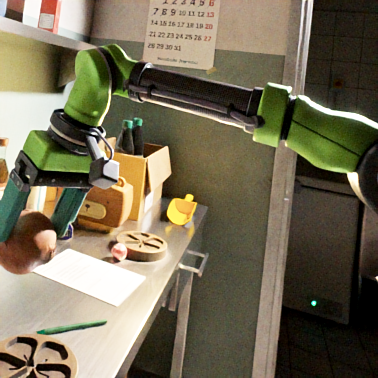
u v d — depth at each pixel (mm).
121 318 758
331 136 360
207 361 1553
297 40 1558
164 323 1623
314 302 2517
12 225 472
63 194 539
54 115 480
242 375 1507
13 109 1363
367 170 341
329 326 2476
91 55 465
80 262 959
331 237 2525
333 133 361
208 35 1680
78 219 1248
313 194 2585
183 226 1310
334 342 2314
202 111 425
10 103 1344
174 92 433
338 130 360
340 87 3141
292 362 2086
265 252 1517
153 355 1625
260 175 1559
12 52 1326
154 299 841
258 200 1552
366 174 340
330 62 3250
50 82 1575
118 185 1186
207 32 1683
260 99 397
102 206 1162
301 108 381
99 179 414
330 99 3222
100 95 469
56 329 690
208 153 1635
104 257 1007
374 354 2249
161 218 1360
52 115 486
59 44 1082
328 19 3288
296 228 2597
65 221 525
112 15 1846
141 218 1334
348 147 350
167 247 1121
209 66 1665
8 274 864
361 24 3203
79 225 1199
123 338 700
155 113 1728
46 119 1575
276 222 1515
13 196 465
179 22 1729
